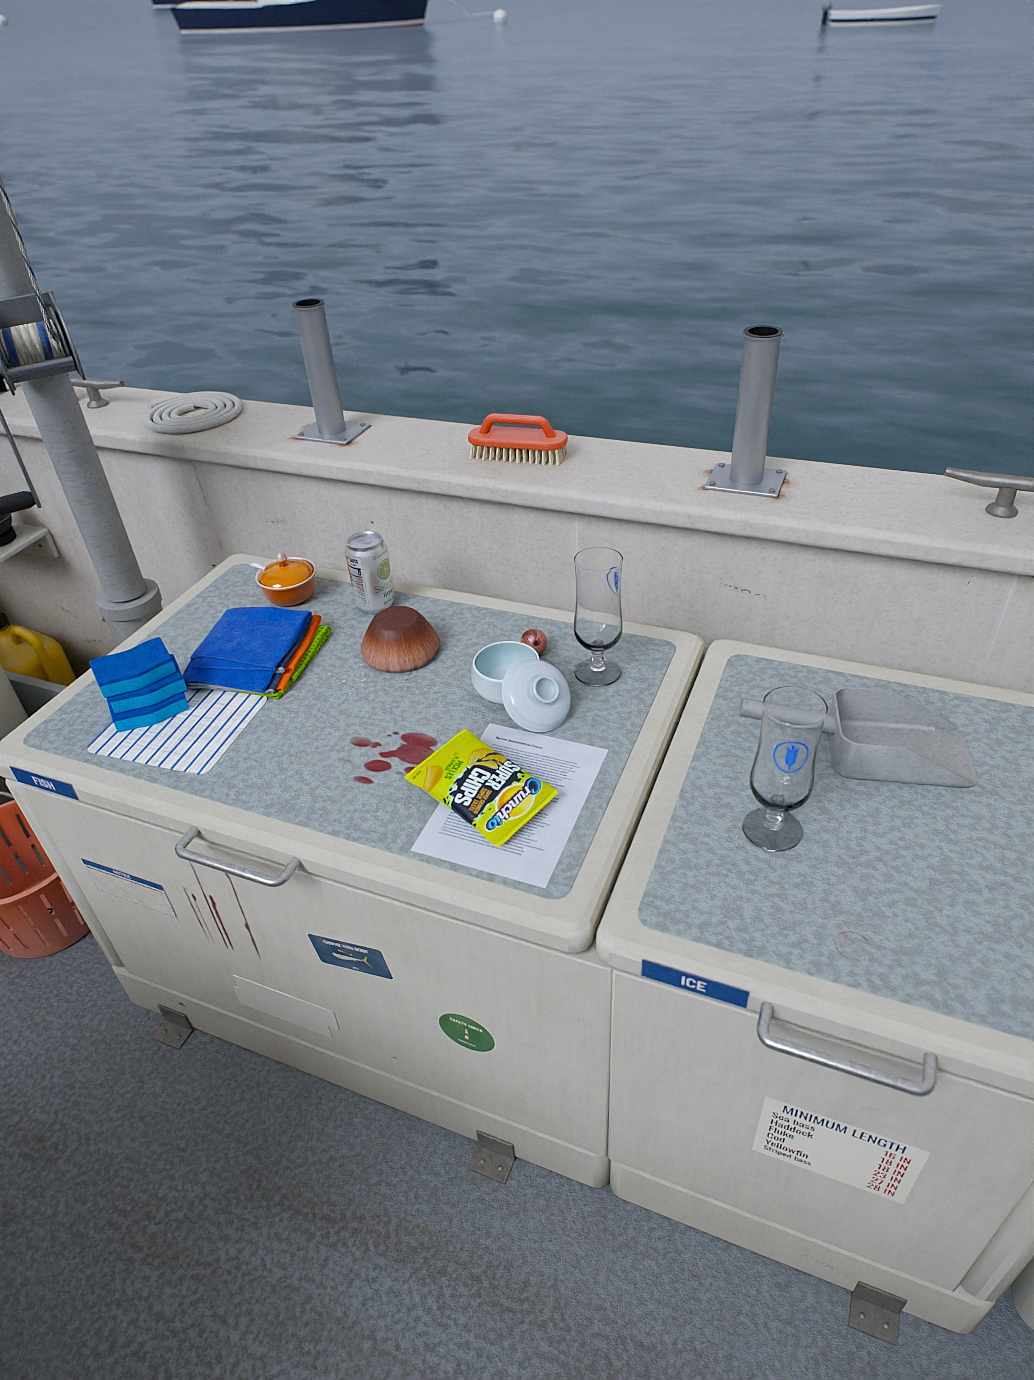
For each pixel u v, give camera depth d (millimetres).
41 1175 1373
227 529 1764
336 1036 1334
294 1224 1298
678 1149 1135
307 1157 1372
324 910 1114
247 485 1673
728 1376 1129
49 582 2102
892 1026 833
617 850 1021
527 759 1142
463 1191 1320
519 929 964
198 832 1105
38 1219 1323
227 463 1620
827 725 1093
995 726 1142
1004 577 1232
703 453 1465
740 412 1296
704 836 1024
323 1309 1212
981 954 884
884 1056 861
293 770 1151
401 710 1235
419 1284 1229
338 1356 1169
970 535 1211
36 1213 1330
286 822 1080
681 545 1396
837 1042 876
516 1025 1102
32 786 1218
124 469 1774
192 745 1199
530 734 1180
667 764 1125
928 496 1305
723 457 1448
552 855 1014
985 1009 838
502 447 1464
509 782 1063
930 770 1051
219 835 1094
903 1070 862
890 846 998
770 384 1261
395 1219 1295
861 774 1073
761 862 990
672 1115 1088
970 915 920
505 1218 1288
